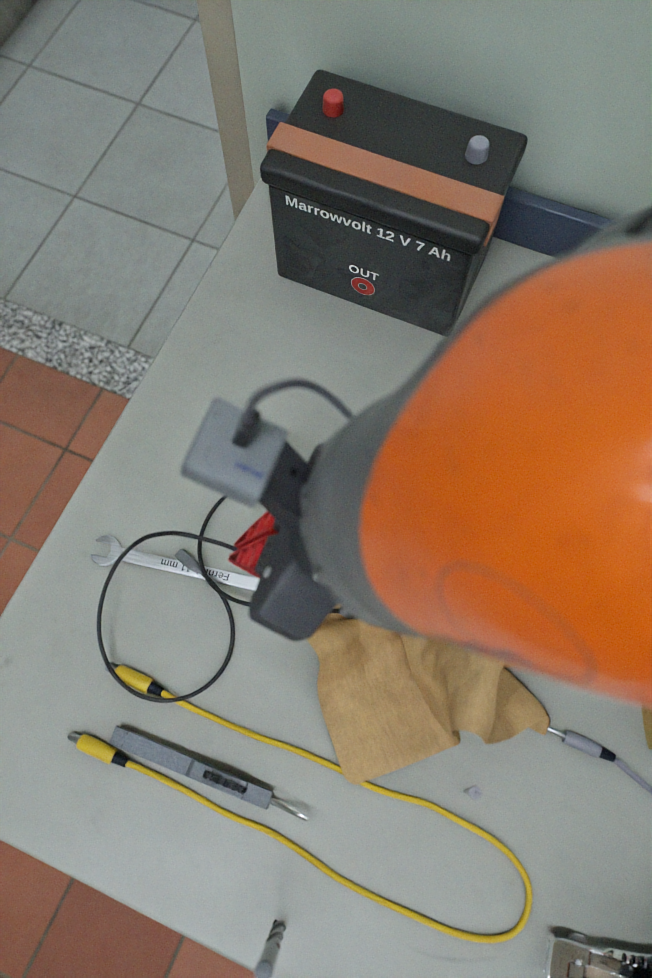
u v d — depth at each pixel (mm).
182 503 573
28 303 1587
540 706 490
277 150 530
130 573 554
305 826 492
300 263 614
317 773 503
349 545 268
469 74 549
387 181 518
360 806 496
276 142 531
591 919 472
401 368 613
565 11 483
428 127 536
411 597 243
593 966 451
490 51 527
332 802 497
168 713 518
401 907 472
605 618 176
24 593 549
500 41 518
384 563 247
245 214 670
